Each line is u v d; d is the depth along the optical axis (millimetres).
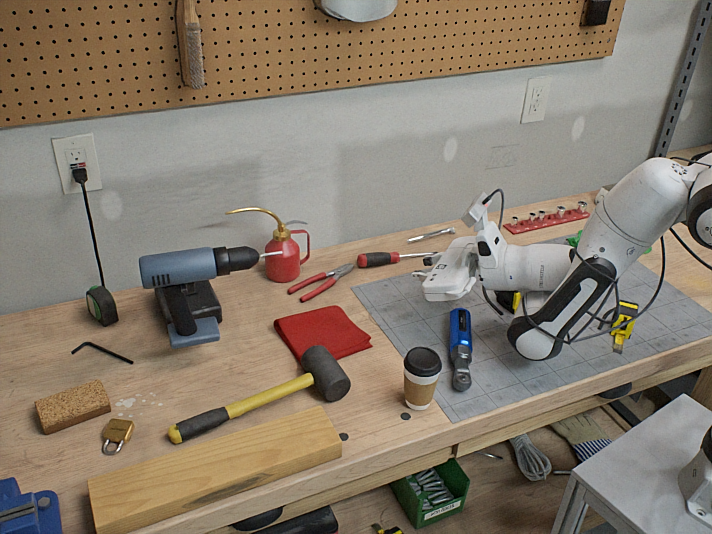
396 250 1617
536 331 1179
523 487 1822
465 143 1672
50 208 1314
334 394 1177
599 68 1728
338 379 1162
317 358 1201
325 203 1588
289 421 1099
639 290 1513
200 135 1365
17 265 1347
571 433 1961
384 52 1416
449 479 1784
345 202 1611
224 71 1293
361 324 1376
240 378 1232
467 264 1292
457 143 1661
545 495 1803
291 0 1275
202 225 1479
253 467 1019
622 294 1498
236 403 1139
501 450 1926
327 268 1541
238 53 1286
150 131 1317
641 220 1034
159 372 1237
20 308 1400
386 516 1730
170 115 1317
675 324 1414
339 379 1163
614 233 1068
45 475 1038
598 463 1336
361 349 1303
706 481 1213
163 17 1194
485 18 1477
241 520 1107
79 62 1175
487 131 1681
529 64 1596
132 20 1175
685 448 1377
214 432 1123
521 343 1201
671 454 1362
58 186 1298
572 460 1906
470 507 1762
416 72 1476
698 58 1864
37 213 1309
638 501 1264
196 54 1213
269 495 1036
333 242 1661
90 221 1291
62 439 1098
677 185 999
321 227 1621
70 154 1269
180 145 1359
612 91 1791
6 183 1254
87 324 1343
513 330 1209
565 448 1941
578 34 1611
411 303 1440
